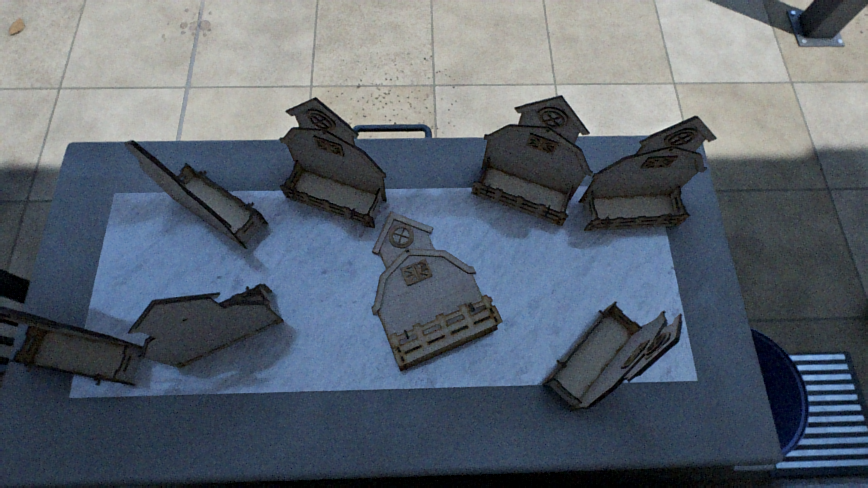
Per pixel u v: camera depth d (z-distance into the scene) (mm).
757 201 1558
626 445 753
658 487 1139
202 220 866
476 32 1772
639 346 677
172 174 662
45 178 1529
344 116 1634
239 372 777
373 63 1713
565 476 1265
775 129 1655
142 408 756
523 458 743
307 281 831
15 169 1537
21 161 1548
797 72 1742
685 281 848
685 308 831
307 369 781
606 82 1707
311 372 779
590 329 785
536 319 817
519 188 884
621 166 779
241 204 848
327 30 1760
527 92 1685
